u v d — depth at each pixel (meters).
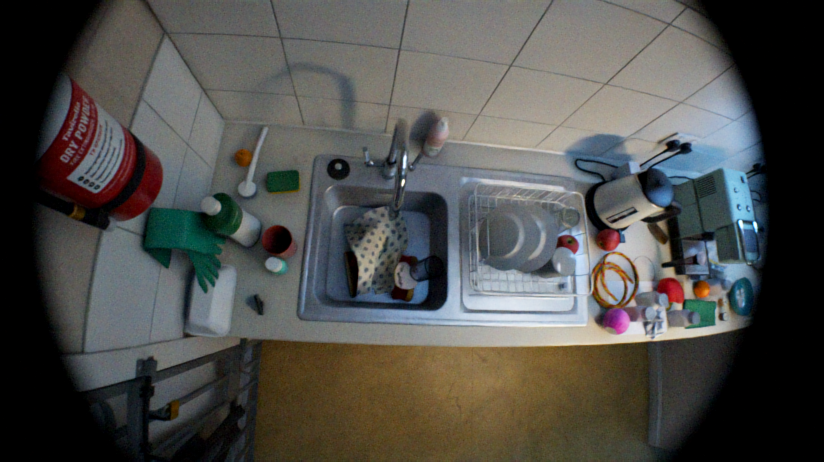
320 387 1.575
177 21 0.582
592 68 0.678
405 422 1.580
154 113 0.613
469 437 1.596
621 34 0.575
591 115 0.853
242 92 0.820
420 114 0.898
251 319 0.820
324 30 0.620
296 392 1.553
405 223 1.104
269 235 0.799
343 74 0.748
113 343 0.519
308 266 0.872
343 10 0.573
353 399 1.579
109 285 0.513
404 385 1.628
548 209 0.998
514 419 1.646
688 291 1.010
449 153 1.022
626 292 0.966
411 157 1.002
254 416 1.455
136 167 0.392
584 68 0.681
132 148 0.385
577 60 0.660
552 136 0.977
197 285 0.776
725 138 0.880
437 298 0.973
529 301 0.932
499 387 1.683
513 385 1.694
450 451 1.566
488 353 1.724
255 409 1.468
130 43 0.514
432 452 1.555
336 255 1.060
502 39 0.623
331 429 1.527
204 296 0.772
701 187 0.933
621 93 0.749
